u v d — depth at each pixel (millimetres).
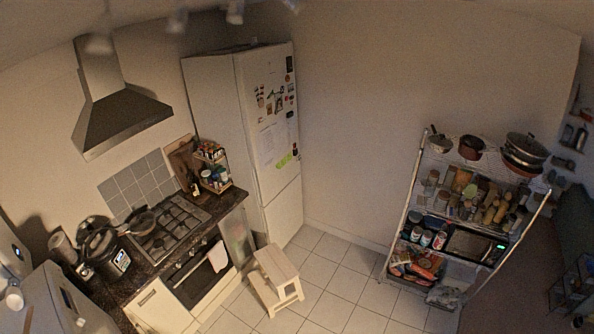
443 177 1638
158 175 1841
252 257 2333
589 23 337
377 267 2273
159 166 1832
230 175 1979
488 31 990
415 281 1850
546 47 800
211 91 1610
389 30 1339
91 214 1377
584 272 1011
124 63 1338
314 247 2563
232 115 1616
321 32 1595
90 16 591
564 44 708
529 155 917
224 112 1647
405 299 1935
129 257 1364
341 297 2045
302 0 1524
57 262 1143
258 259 1897
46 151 1013
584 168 1745
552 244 1972
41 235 1032
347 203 2335
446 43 1182
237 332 1802
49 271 642
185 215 1771
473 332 1505
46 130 987
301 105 2041
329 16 1496
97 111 1056
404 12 1223
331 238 2647
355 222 2408
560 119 918
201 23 1759
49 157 1039
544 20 705
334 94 1816
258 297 2096
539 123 1029
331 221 2604
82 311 680
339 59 1640
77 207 1271
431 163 1645
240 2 529
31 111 868
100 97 1092
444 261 2000
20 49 467
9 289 440
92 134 990
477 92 1214
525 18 805
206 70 1527
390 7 1251
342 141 2003
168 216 1762
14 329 378
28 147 897
